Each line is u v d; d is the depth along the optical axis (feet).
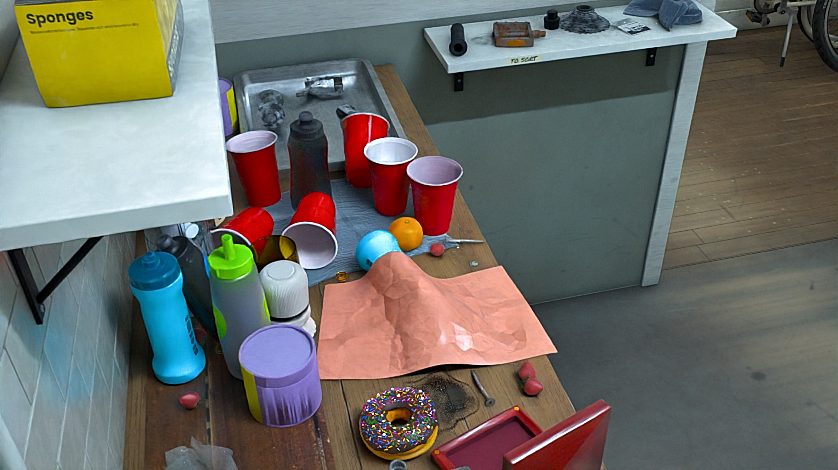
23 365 2.310
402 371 3.760
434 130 7.032
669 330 8.227
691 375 7.724
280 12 6.100
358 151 4.885
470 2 6.429
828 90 12.433
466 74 6.791
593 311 8.479
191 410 3.619
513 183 7.581
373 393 3.689
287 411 3.473
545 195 7.760
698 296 8.640
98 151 2.249
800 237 9.445
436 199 4.452
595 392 7.574
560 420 3.543
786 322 8.290
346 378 3.757
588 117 7.355
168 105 2.465
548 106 7.179
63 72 2.397
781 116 11.799
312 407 3.558
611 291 8.731
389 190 4.665
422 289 3.930
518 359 3.834
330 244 4.467
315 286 4.308
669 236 9.508
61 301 2.826
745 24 14.294
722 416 7.314
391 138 4.764
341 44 6.364
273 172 4.801
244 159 4.683
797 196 10.127
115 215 2.021
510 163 7.438
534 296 8.517
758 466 6.870
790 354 7.924
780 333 8.163
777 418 7.284
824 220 9.707
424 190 4.420
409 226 4.444
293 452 3.421
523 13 6.595
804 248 9.275
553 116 7.254
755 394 7.517
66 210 2.017
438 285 4.095
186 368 3.708
